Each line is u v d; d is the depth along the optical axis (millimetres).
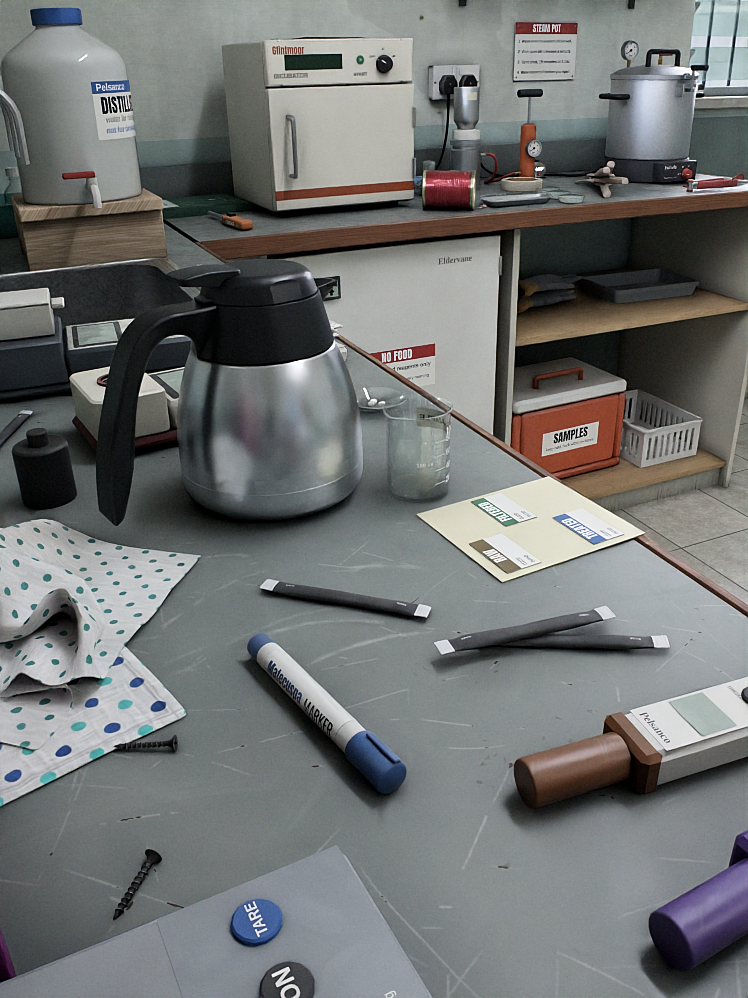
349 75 1851
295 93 1818
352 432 649
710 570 2262
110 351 901
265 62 1774
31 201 1475
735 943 330
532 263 2736
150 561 596
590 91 2574
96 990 277
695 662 487
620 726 408
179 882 362
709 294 2544
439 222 1879
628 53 2321
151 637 520
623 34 2542
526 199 2020
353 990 275
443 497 678
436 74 2330
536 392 2442
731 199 2188
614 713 416
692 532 2444
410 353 2023
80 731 444
